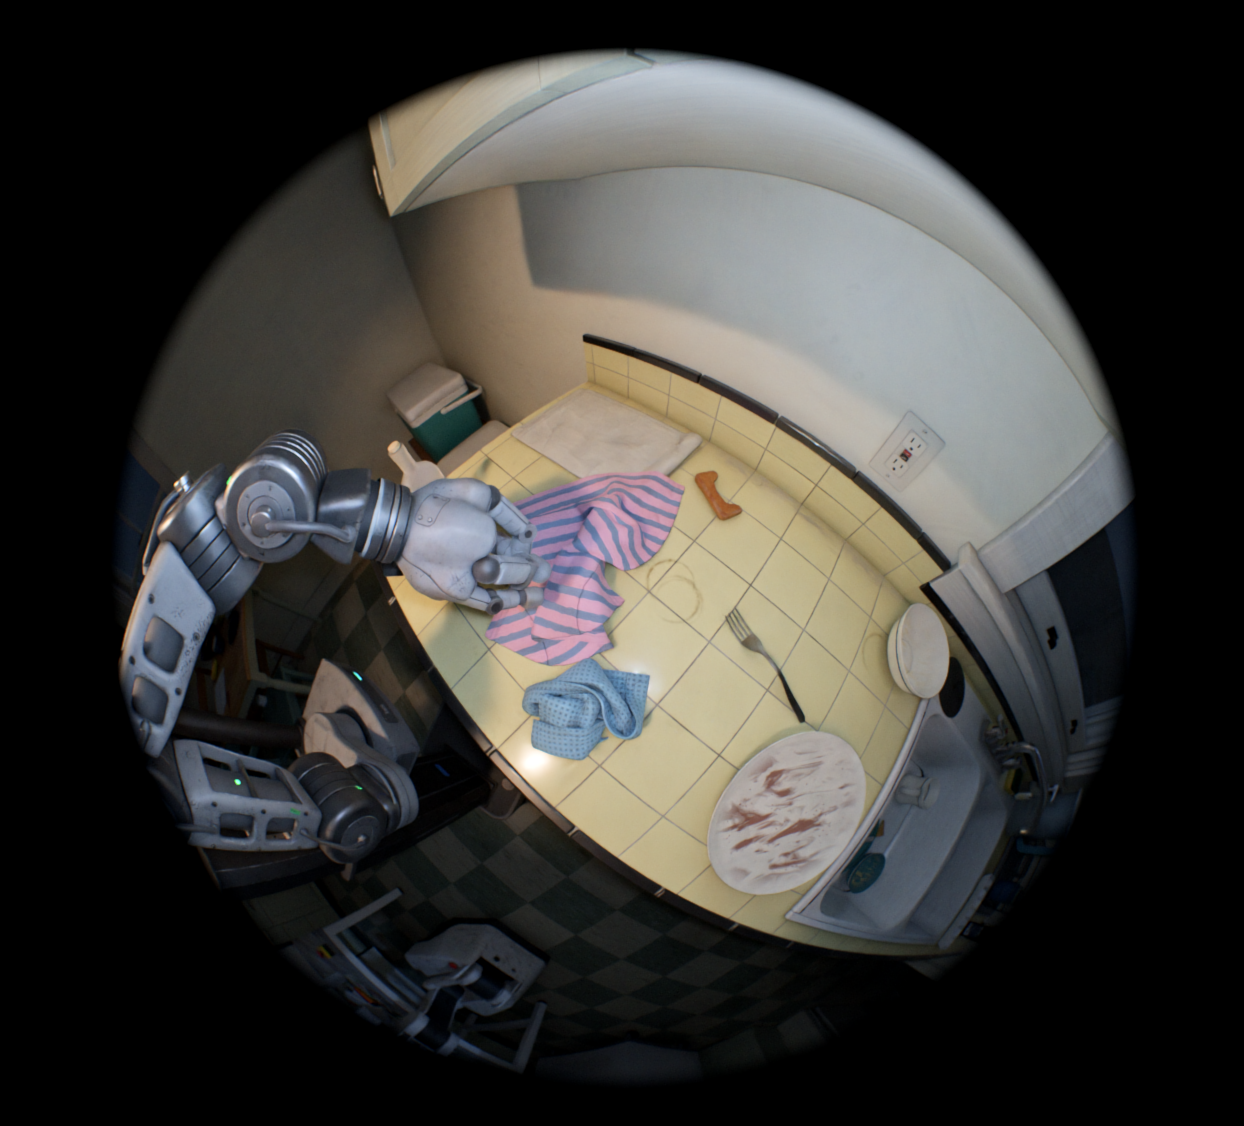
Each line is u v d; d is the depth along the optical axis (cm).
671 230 22.7
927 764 34.6
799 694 33.6
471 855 82.3
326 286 35.9
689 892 22.4
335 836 10.7
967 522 21.8
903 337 15.7
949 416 17.0
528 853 85.9
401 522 15.6
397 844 30.8
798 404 34.6
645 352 45.4
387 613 132.6
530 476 49.3
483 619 38.8
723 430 47.9
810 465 39.5
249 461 5.4
